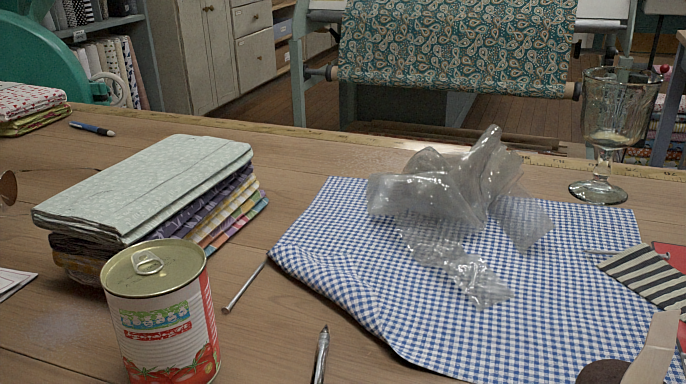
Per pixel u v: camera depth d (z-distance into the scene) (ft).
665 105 7.385
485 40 6.460
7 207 2.366
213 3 11.475
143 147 2.981
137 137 3.126
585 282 1.787
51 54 4.985
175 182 1.831
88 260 1.742
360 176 2.578
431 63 6.716
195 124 3.305
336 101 13.483
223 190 2.037
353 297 1.627
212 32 11.566
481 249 1.979
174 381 1.339
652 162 7.744
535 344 1.531
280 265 1.850
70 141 3.090
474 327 1.600
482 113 12.400
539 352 1.502
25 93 3.313
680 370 1.432
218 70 12.001
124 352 1.326
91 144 3.039
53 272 1.908
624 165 2.627
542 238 2.039
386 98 9.497
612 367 1.272
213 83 11.869
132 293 1.246
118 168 1.949
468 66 6.568
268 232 2.125
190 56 10.996
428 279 1.820
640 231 2.072
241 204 2.150
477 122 11.853
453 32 6.575
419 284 1.796
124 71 9.967
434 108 9.262
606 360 1.301
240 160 2.099
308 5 7.291
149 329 1.258
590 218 2.167
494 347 1.524
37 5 5.944
